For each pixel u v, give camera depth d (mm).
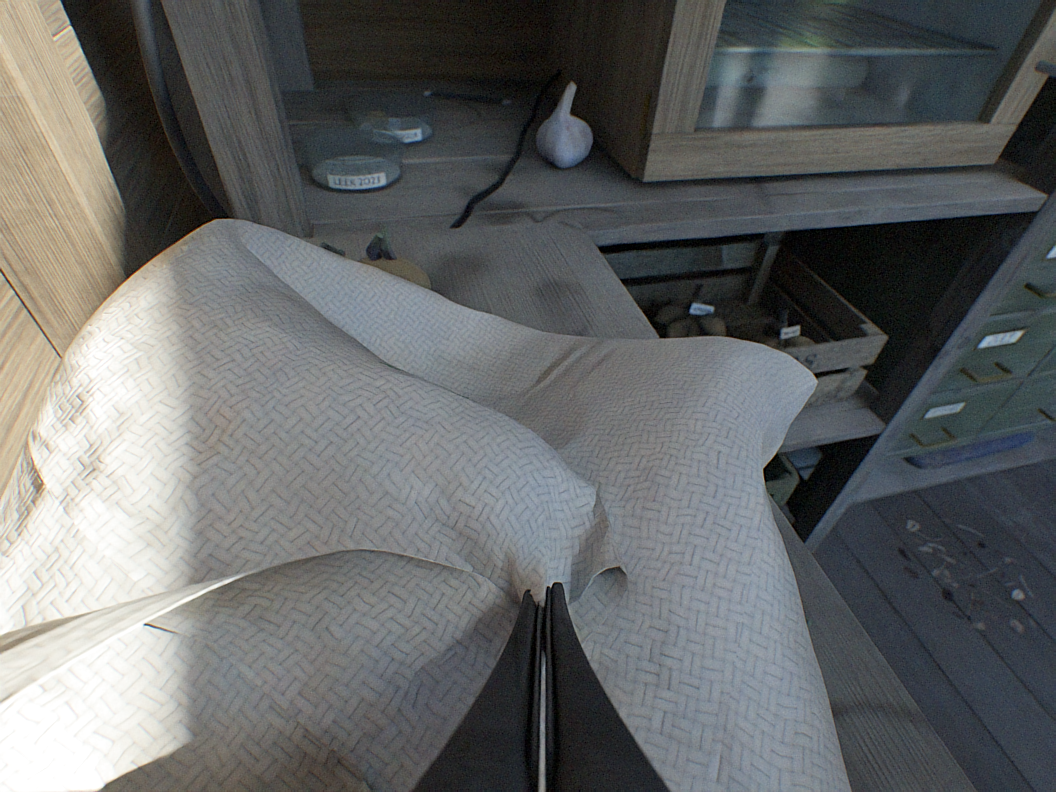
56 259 244
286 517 140
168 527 133
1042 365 1068
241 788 121
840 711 188
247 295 178
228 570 134
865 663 201
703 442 161
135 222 278
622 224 486
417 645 133
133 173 395
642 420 183
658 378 200
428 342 271
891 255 937
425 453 147
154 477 137
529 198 512
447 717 129
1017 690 1080
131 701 121
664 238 505
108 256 249
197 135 563
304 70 685
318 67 774
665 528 152
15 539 137
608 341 261
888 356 973
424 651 133
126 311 171
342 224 452
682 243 1152
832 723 139
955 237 829
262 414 146
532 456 158
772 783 120
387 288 267
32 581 129
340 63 778
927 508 1391
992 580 1254
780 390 217
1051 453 1436
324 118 630
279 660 128
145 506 134
